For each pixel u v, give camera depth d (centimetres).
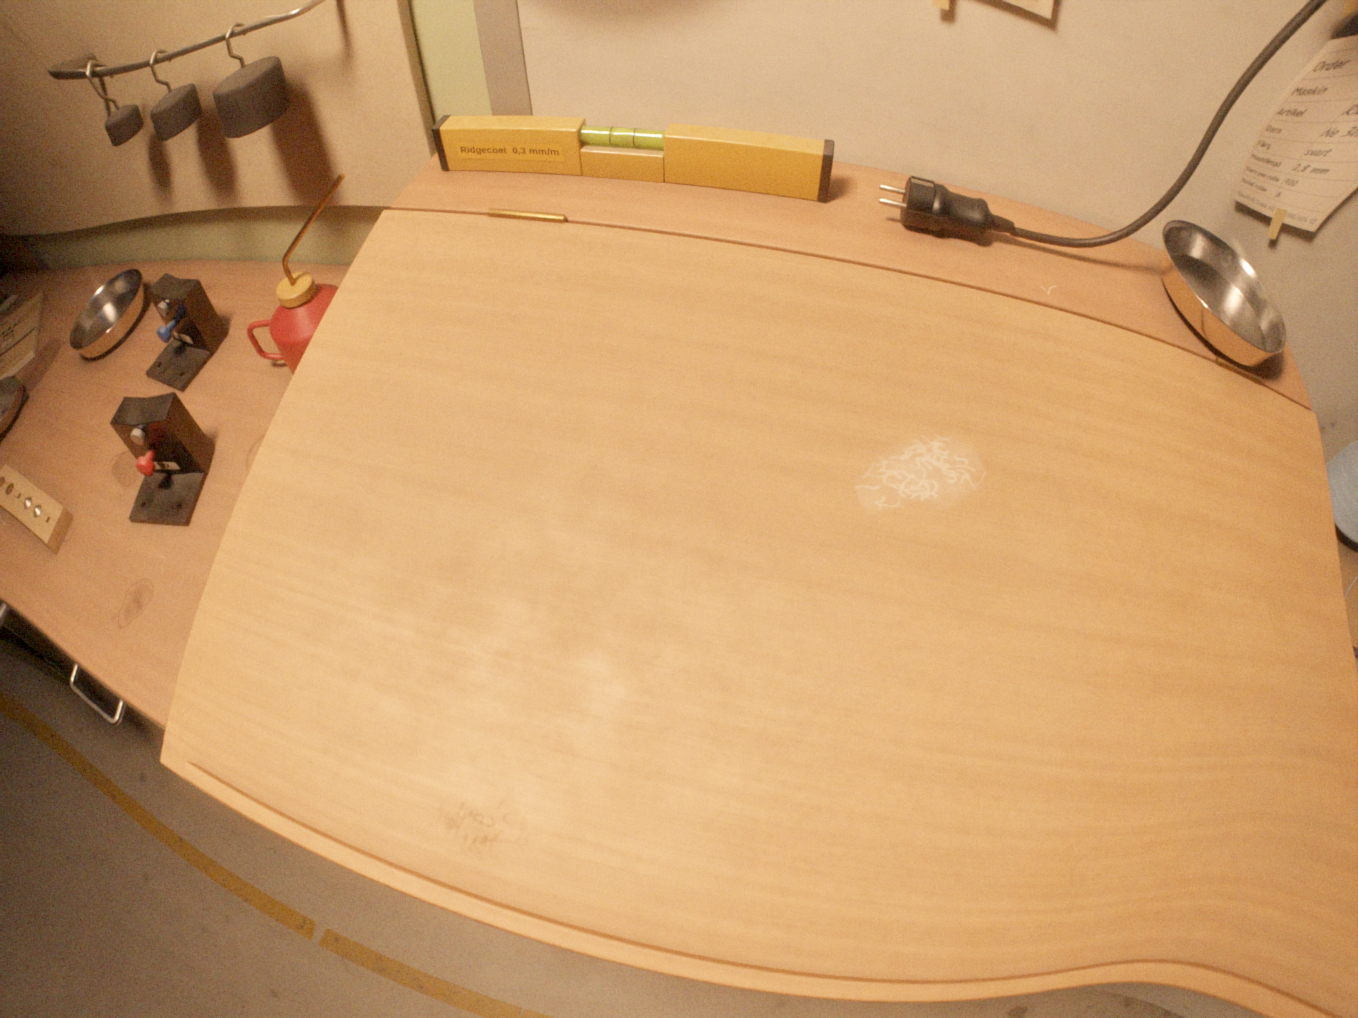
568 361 44.2
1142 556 36.8
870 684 35.3
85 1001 92.1
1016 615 36.1
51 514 55.7
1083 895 29.2
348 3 46.2
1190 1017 42.5
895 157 52.5
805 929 30.6
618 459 41.3
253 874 112.4
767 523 39.2
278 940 104.4
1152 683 33.7
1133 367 41.9
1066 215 50.5
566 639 37.3
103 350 70.5
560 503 40.4
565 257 47.7
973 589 36.9
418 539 40.0
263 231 75.6
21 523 57.7
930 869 31.2
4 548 55.9
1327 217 37.9
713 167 49.4
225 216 74.2
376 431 43.1
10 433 66.3
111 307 76.1
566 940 29.9
